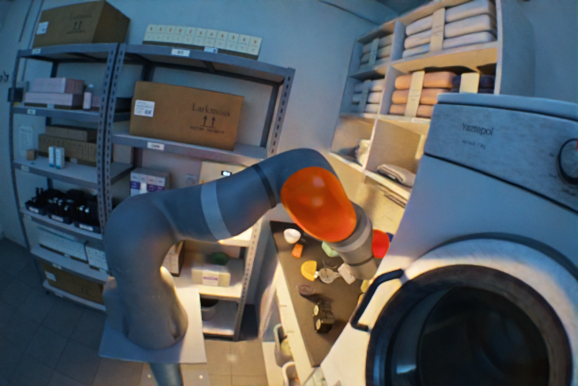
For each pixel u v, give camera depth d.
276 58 1.287
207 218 0.416
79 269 1.030
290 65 1.315
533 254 0.137
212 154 0.981
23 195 1.116
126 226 0.386
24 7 0.630
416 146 1.091
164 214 0.475
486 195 0.241
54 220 0.920
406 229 0.398
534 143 0.166
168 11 1.059
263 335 1.465
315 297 0.910
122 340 0.440
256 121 1.382
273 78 1.225
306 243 1.378
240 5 1.139
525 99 0.177
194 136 1.000
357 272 0.612
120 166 1.199
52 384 0.420
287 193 0.420
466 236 0.265
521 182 0.184
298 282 0.994
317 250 1.320
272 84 1.325
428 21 0.687
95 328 1.008
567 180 0.112
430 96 0.715
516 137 0.195
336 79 1.391
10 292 0.728
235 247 1.612
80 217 1.032
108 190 0.921
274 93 1.346
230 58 0.874
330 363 0.513
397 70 0.950
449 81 0.636
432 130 0.361
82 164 1.039
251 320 1.629
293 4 1.191
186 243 1.532
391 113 0.954
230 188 0.438
